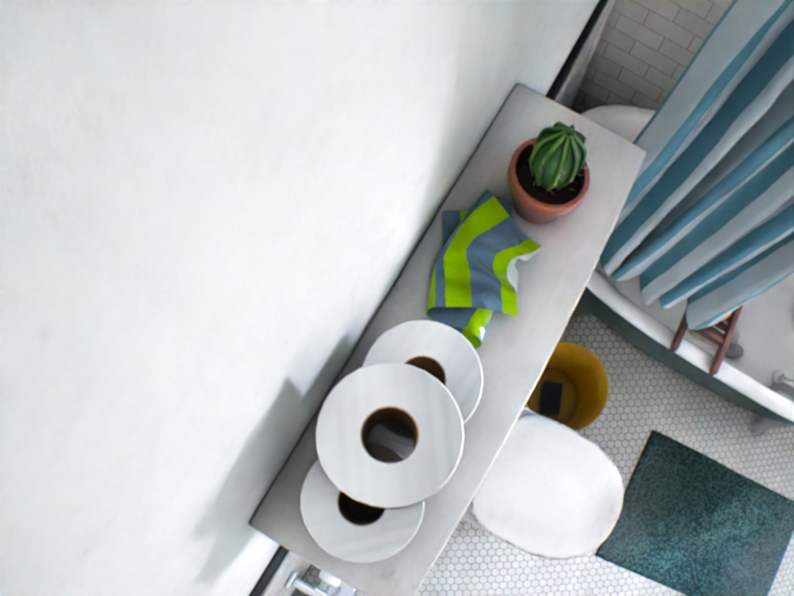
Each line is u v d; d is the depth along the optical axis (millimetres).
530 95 810
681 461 2200
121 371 248
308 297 451
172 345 283
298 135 294
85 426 238
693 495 2156
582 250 749
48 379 199
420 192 620
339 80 303
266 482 651
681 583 2063
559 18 894
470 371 609
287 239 354
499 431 692
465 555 2134
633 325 1893
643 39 1815
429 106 483
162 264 239
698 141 1093
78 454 242
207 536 526
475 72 567
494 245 703
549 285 737
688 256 1414
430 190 661
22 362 180
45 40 127
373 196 472
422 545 658
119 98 165
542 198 703
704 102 911
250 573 894
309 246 395
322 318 519
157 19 161
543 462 1791
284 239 349
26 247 159
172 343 282
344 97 321
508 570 2115
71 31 134
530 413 1880
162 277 244
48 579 261
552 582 2098
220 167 243
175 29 171
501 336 721
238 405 425
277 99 256
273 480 682
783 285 2180
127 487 308
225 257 290
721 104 988
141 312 241
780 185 990
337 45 279
